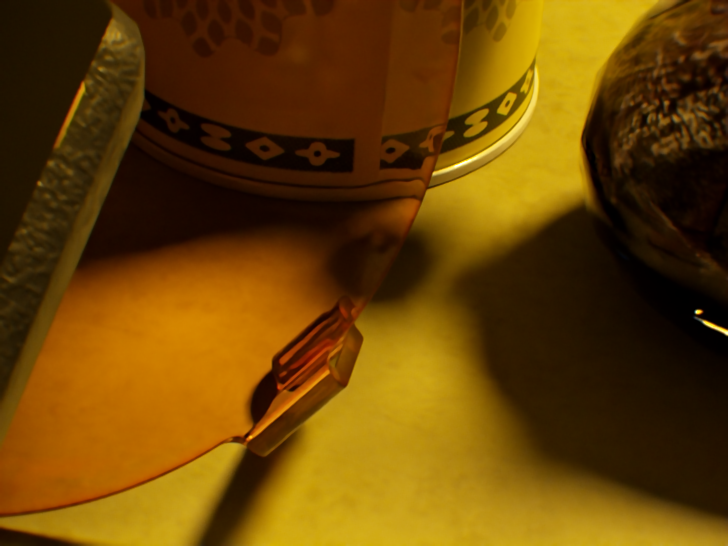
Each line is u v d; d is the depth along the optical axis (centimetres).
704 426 31.0
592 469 30.1
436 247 34.4
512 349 32.3
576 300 33.4
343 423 30.6
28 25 7.1
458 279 33.7
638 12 41.6
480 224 35.0
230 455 29.9
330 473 29.7
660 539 28.9
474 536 28.8
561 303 33.4
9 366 7.3
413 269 33.9
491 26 34.8
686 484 29.9
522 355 32.2
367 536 28.7
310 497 29.2
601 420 31.0
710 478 30.1
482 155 36.3
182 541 28.3
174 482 29.3
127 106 7.8
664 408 31.3
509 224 35.1
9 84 7.1
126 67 7.8
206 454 29.9
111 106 7.8
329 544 28.5
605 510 29.4
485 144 36.4
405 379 31.5
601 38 40.6
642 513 29.4
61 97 7.4
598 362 32.2
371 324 32.6
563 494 29.6
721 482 30.0
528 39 36.3
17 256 7.3
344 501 29.2
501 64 35.6
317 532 28.7
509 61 35.8
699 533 29.1
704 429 31.0
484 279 33.8
